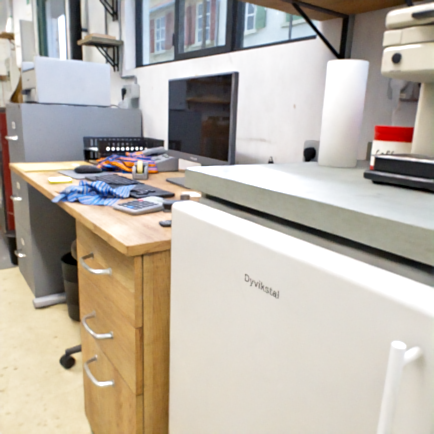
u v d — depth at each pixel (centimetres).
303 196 54.0
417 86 96.5
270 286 54.2
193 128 150.9
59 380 151.0
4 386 146.4
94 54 282.5
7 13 521.8
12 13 492.1
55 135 203.3
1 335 179.0
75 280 186.7
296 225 60.3
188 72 186.5
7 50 533.7
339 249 52.1
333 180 69.7
